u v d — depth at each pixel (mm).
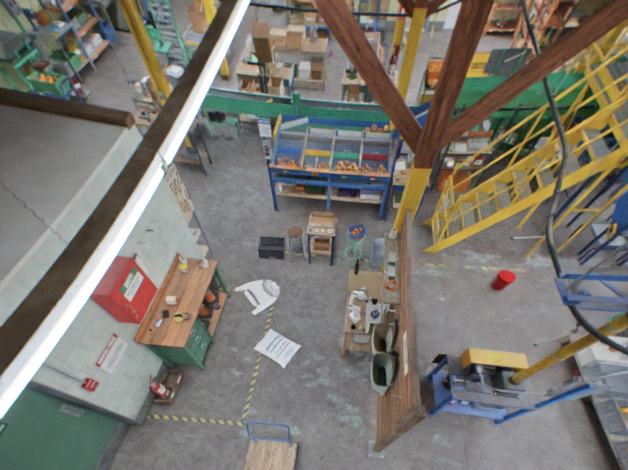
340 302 5458
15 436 2925
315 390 4603
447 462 4144
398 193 6417
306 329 5155
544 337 5142
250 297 5467
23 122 3529
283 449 3921
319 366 4806
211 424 4340
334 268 5872
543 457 4223
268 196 6903
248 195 6900
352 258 5729
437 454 4189
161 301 4334
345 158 6068
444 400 3956
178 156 7091
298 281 5693
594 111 5715
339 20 2625
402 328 3200
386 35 10765
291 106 7008
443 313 5362
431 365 4849
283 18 11246
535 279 5756
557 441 4331
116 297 3263
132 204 1457
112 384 3685
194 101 1942
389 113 3087
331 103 7257
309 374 4734
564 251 6098
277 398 4533
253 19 11136
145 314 4097
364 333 4142
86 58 8873
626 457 4032
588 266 5906
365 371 4775
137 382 4108
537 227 6433
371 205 6807
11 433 2889
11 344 1063
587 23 2573
